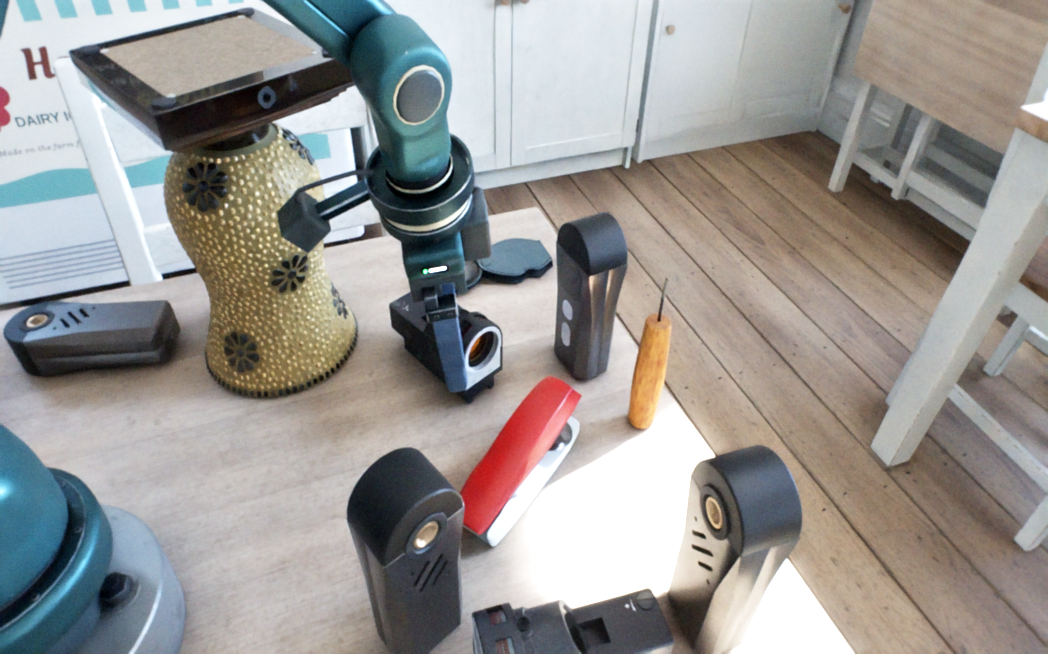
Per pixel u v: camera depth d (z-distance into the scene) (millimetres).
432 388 587
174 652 409
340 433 548
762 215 2297
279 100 445
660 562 467
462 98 2128
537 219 794
